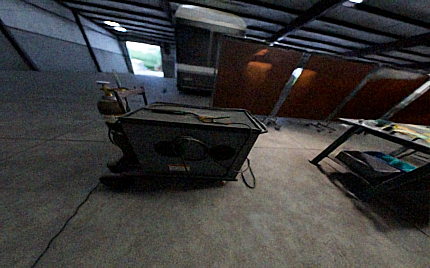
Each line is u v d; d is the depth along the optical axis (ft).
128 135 2.290
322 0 17.925
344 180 4.774
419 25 20.915
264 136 7.753
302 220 3.140
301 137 8.346
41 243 2.196
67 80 17.753
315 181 4.526
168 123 2.113
